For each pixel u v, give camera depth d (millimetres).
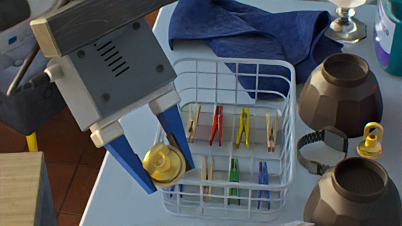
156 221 887
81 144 2401
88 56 531
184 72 1024
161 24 1209
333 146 951
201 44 1157
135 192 926
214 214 888
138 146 990
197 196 913
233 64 1080
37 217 1050
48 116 2077
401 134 967
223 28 1145
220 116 1001
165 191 855
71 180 2281
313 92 973
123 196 923
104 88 530
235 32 1129
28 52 2077
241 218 874
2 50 561
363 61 970
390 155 939
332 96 951
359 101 944
